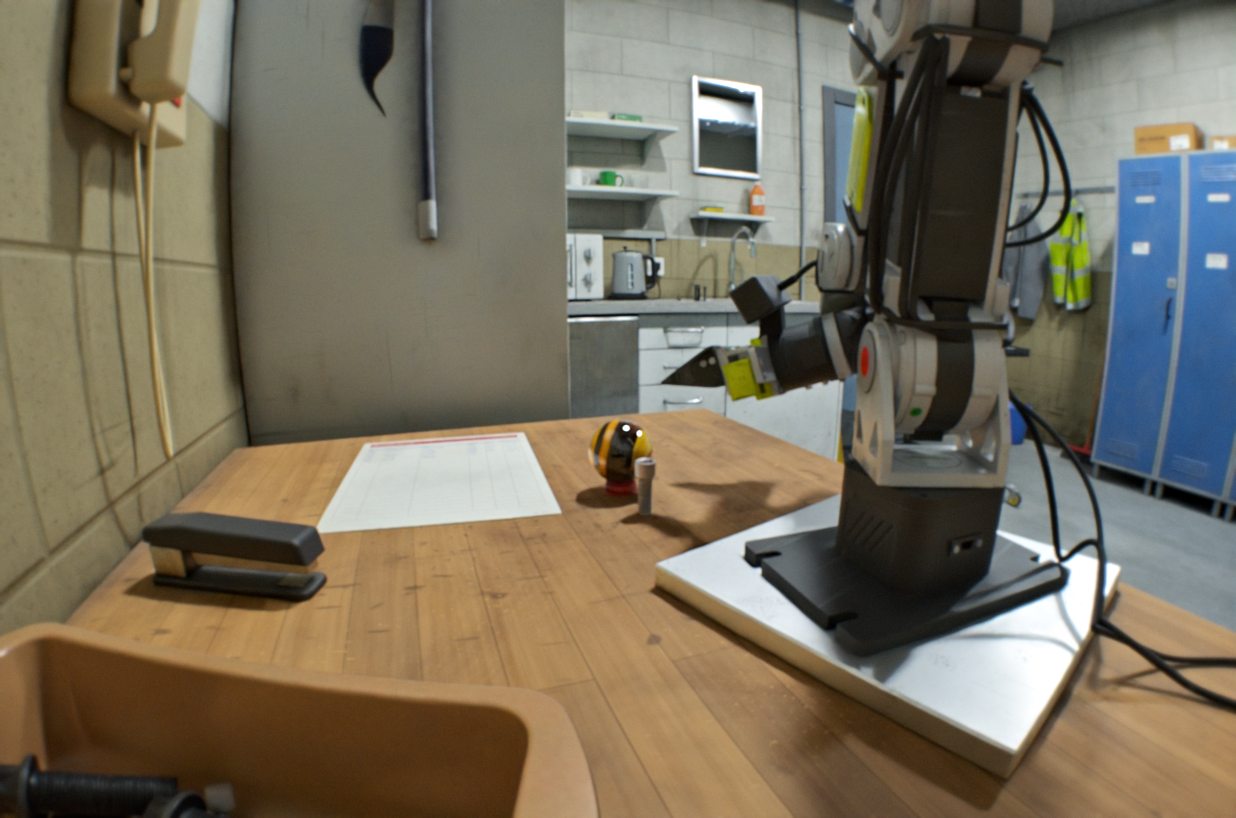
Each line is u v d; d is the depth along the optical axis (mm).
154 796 154
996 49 211
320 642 295
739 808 193
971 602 280
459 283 835
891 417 295
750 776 209
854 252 385
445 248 817
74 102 290
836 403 2639
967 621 275
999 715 204
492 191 821
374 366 818
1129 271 2402
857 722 234
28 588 250
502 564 400
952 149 254
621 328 2164
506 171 821
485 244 835
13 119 232
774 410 2524
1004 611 282
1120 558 1818
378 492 540
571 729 159
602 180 2528
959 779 192
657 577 364
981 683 226
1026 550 334
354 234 768
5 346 247
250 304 737
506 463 635
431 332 837
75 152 310
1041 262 3333
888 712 232
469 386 873
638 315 2218
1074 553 299
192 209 563
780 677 272
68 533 304
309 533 346
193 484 549
